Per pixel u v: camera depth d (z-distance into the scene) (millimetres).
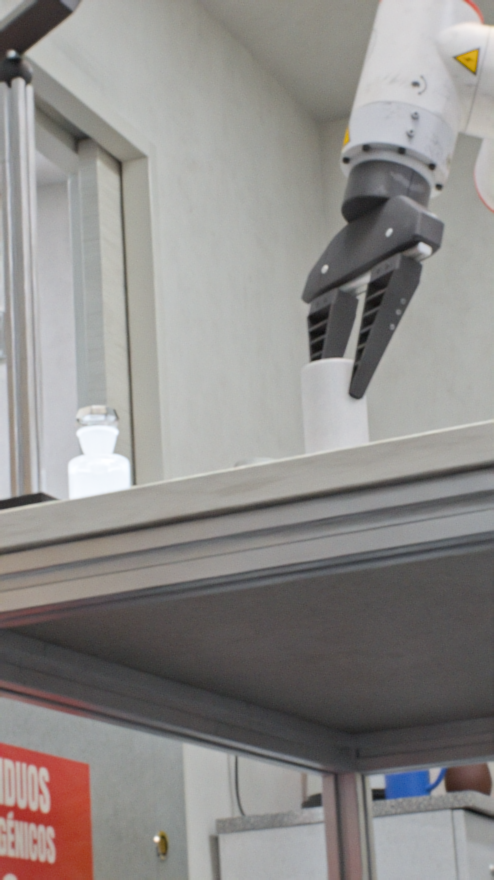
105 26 3931
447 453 1452
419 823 3659
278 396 4461
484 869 3697
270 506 1510
